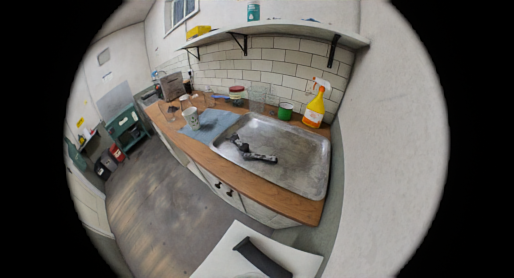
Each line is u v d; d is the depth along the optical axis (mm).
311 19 215
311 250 180
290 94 628
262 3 304
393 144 92
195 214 931
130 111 1139
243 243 135
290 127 524
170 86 807
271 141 480
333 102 513
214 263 121
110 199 607
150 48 987
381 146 126
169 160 1419
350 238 100
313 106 503
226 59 665
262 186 335
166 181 1162
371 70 174
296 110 674
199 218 907
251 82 706
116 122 908
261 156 401
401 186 53
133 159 1326
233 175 361
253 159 404
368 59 181
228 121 592
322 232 197
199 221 883
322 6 200
